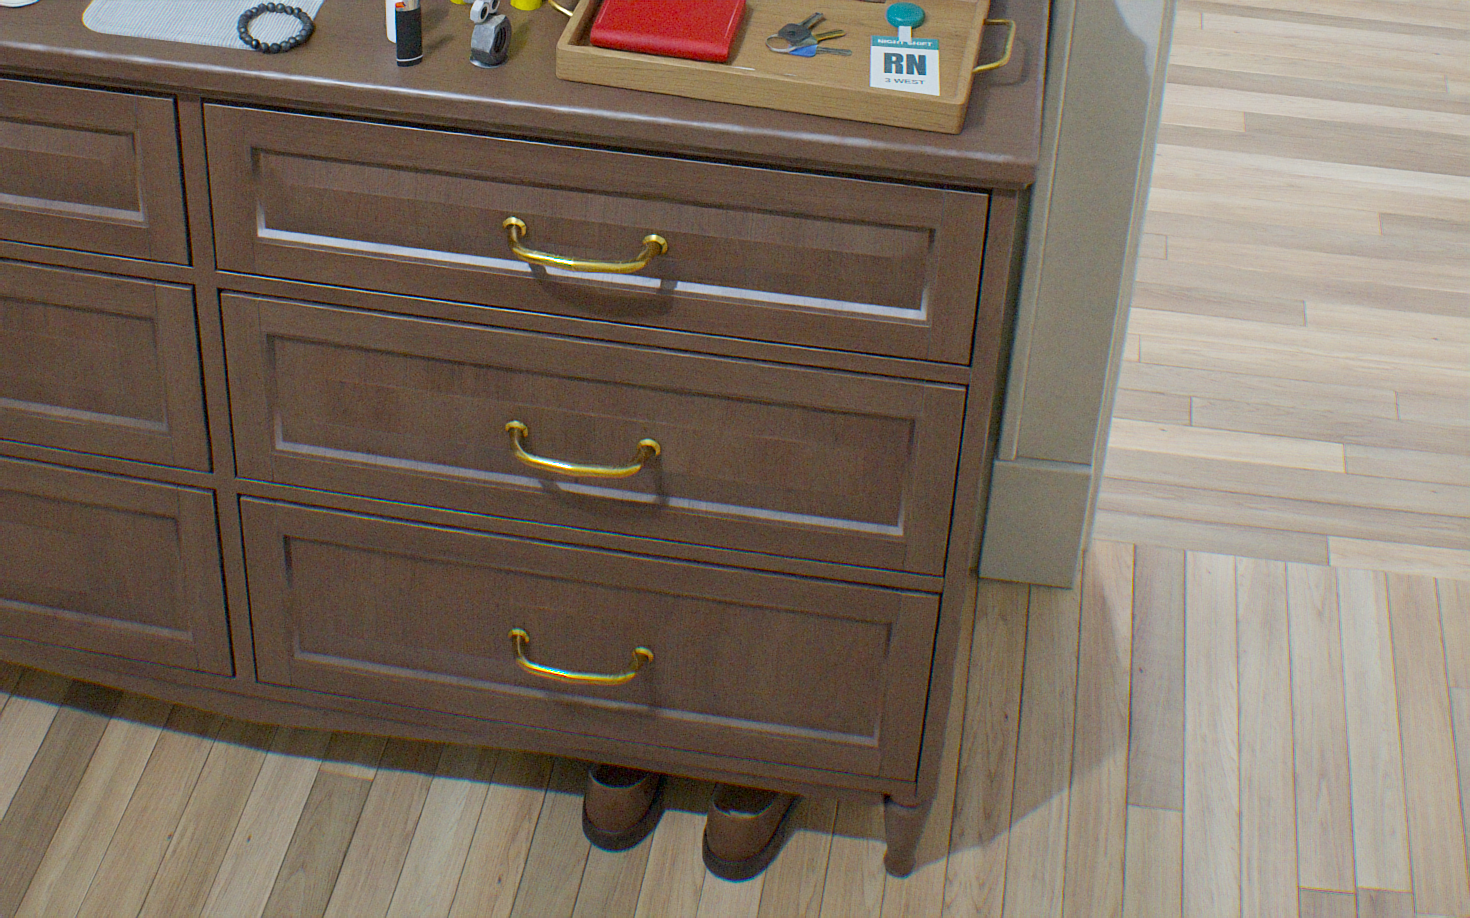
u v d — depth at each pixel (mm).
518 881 2259
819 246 1901
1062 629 2559
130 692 2469
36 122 2007
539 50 1939
